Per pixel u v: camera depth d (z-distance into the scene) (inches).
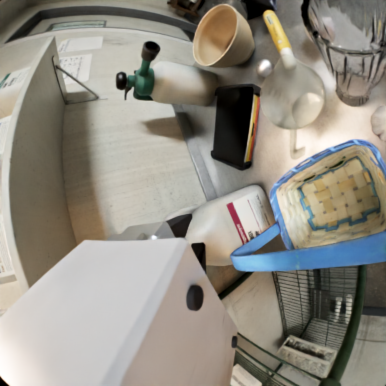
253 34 8.39
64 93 12.25
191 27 48.17
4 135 4.39
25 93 4.30
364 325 12.28
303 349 14.28
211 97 15.15
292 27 5.52
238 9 7.76
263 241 7.71
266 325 19.81
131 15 31.88
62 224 9.45
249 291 20.16
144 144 18.46
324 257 2.58
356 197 6.14
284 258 3.75
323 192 8.43
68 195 12.20
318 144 8.07
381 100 3.19
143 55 7.63
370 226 4.40
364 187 5.51
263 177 13.33
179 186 19.39
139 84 10.94
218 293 17.58
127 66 20.42
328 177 7.79
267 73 8.54
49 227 7.08
